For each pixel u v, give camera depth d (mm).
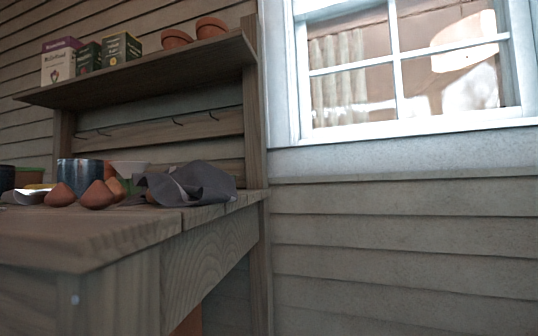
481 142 507
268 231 622
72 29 1024
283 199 647
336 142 600
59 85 710
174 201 290
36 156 1072
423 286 520
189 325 445
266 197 591
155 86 744
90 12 980
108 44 713
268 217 632
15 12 1192
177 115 798
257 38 631
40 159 1058
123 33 696
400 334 535
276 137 655
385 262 553
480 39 591
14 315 197
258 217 596
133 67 615
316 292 603
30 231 160
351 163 597
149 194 291
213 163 736
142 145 810
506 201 480
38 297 187
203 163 435
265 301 578
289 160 655
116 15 926
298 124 696
